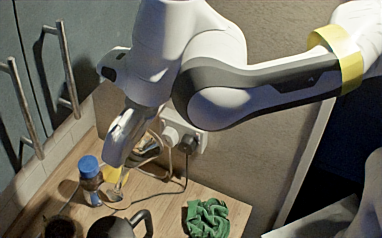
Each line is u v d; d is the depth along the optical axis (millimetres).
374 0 427
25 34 411
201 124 431
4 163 441
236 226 1039
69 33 501
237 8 732
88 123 1188
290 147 901
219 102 408
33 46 434
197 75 405
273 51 757
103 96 1129
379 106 2743
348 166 2429
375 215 747
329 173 2369
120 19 625
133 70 503
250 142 956
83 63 563
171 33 453
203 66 404
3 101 409
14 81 372
